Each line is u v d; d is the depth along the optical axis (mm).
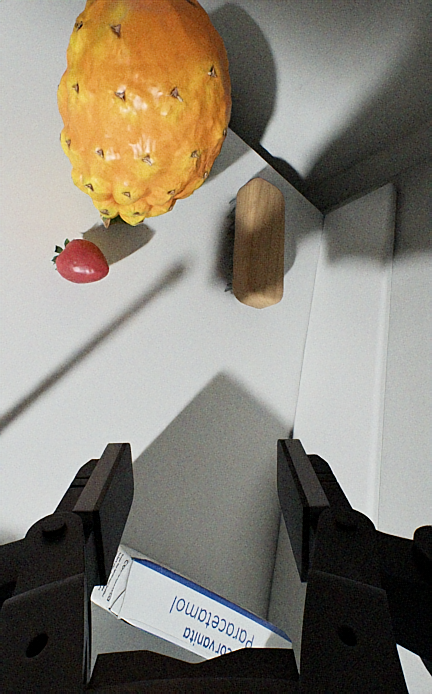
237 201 286
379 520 239
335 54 292
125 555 154
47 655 58
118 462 117
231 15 286
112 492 108
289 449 121
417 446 239
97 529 97
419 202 315
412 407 251
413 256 298
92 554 95
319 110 329
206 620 165
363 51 288
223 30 294
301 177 396
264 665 62
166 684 59
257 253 266
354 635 59
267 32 289
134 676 61
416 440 241
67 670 56
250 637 177
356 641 59
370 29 279
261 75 315
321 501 96
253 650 64
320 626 60
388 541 89
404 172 341
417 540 82
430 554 79
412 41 282
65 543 84
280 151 374
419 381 255
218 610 169
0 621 63
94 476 110
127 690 59
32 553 82
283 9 278
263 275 266
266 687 59
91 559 94
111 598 144
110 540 105
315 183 399
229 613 172
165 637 153
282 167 390
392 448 250
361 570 75
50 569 77
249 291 260
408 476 236
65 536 86
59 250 204
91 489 104
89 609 91
